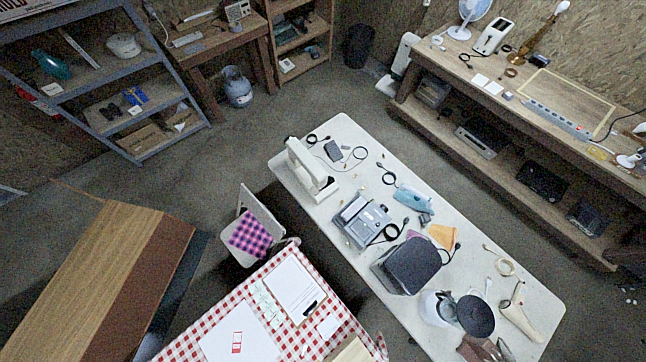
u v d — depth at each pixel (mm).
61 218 2103
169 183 2288
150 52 1771
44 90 1514
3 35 1226
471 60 1884
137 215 1326
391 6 2611
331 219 1400
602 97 1715
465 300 889
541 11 1729
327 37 2907
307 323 1148
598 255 1808
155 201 2198
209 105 2354
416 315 1175
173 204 2188
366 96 2902
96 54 1747
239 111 2743
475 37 2033
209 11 2075
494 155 2111
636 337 1769
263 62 2426
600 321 1814
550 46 1801
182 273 1817
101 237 1265
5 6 1164
